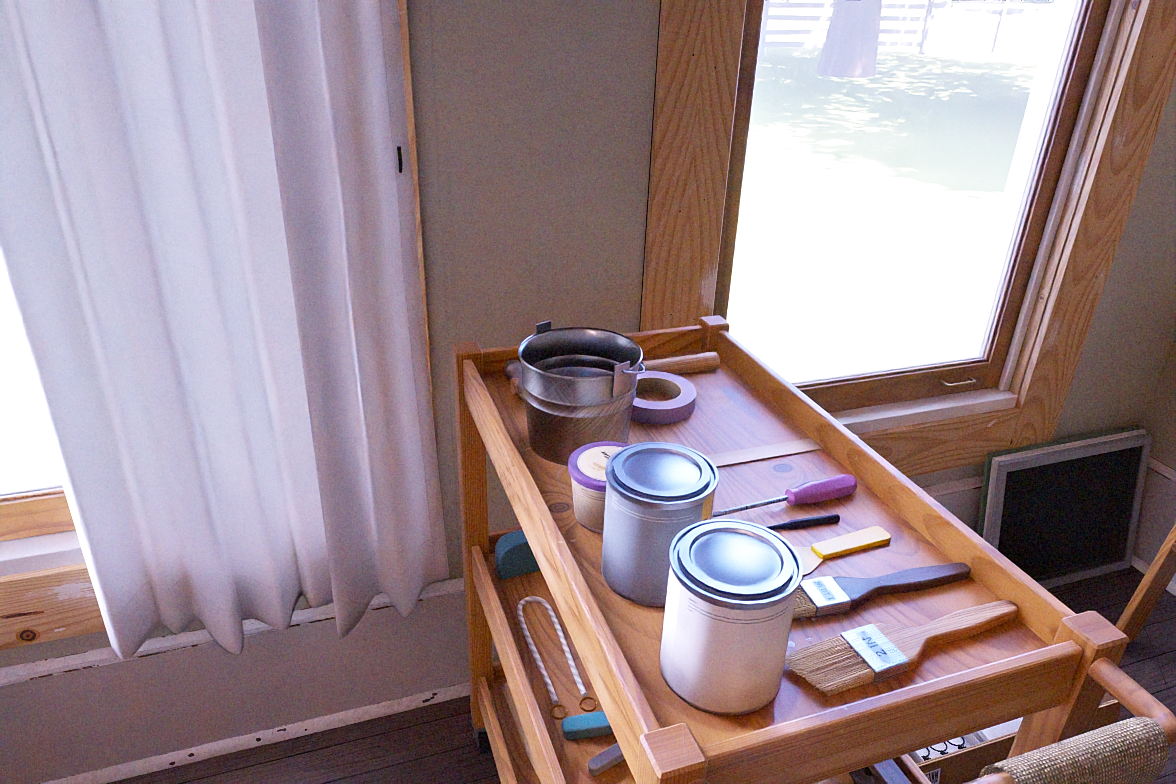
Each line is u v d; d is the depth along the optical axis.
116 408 1.211
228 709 1.584
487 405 1.072
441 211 1.308
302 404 1.320
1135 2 1.581
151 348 1.139
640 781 0.615
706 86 1.342
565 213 1.379
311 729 1.654
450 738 1.657
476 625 1.435
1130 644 1.959
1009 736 1.601
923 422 1.900
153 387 1.184
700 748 0.598
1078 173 1.743
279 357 1.253
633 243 1.447
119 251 1.097
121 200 1.036
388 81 1.153
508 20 1.213
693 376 1.261
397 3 1.118
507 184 1.324
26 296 1.070
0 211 1.016
